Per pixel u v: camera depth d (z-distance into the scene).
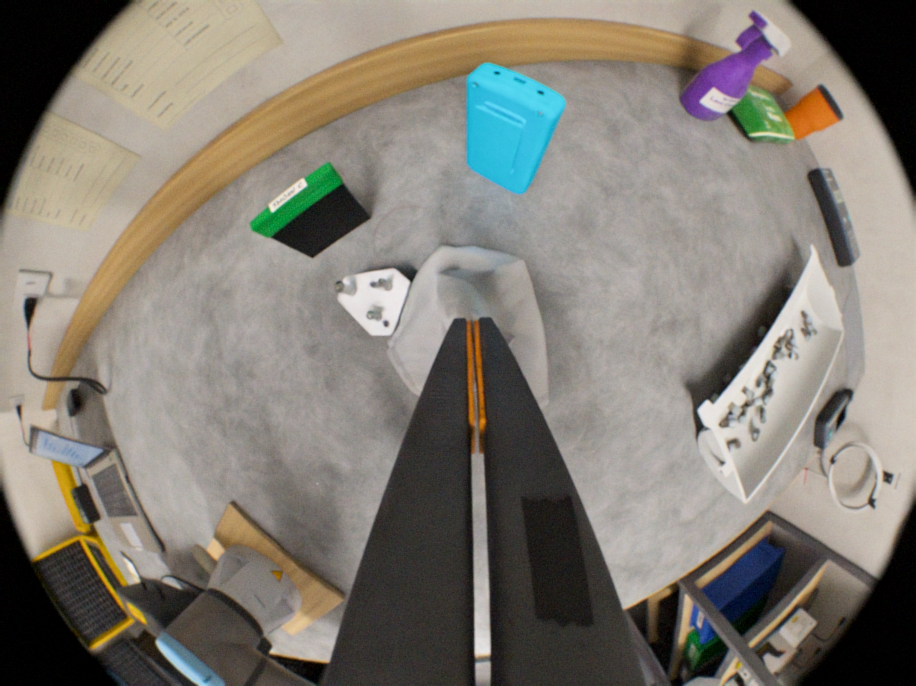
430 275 0.256
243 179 0.273
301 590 0.280
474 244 0.270
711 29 0.148
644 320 0.269
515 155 0.190
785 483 0.270
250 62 0.144
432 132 0.267
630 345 0.270
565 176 0.266
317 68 0.196
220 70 0.131
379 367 0.276
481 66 0.140
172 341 0.282
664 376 0.270
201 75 0.121
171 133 0.157
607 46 0.225
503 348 0.081
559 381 0.273
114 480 0.288
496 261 0.260
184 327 0.281
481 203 0.269
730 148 0.255
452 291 0.173
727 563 0.660
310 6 0.116
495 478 0.055
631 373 0.271
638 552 0.278
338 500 0.283
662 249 0.266
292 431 0.281
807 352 0.242
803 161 0.244
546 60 0.254
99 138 0.079
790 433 0.208
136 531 0.289
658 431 0.272
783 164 0.249
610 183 0.265
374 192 0.271
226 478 0.286
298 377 0.279
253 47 0.129
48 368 0.220
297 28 0.135
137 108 0.095
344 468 0.281
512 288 0.256
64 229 0.110
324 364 0.278
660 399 0.271
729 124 0.252
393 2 0.145
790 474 0.269
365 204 0.271
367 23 0.162
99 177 0.116
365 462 0.280
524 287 0.257
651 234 0.265
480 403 0.069
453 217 0.270
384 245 0.272
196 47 0.088
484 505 0.279
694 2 0.107
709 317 0.267
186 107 0.142
